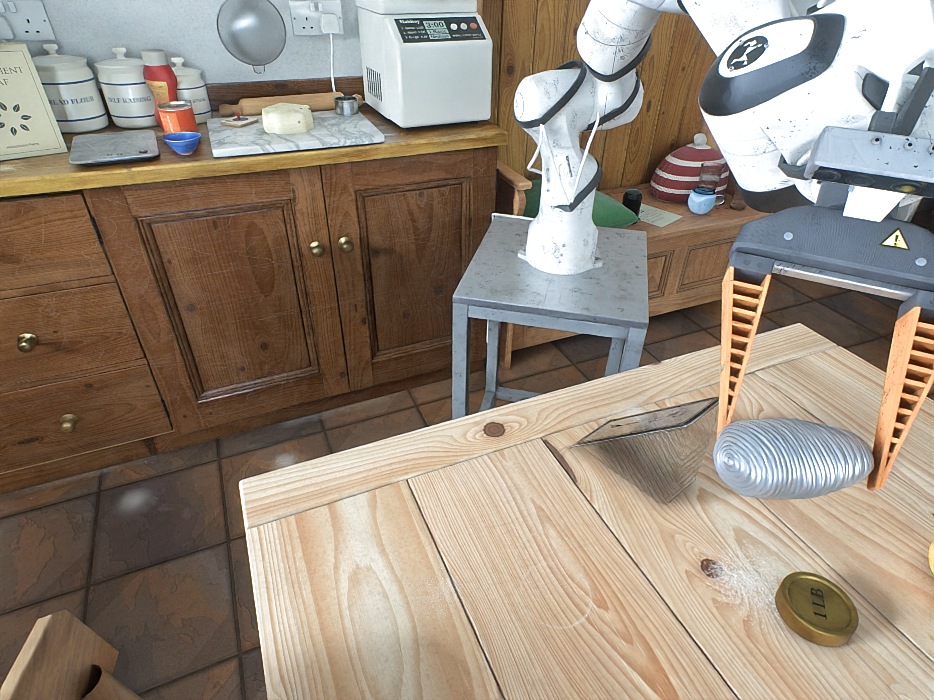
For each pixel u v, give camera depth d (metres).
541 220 1.206
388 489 0.658
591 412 0.772
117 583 1.386
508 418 0.759
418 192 1.582
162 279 1.429
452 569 0.575
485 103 1.563
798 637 0.527
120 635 1.286
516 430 0.741
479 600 0.549
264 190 1.406
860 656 0.515
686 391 0.814
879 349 2.244
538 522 0.624
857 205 0.386
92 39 1.500
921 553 0.603
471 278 1.204
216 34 1.597
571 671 0.498
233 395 1.678
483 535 0.609
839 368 0.863
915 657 0.516
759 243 0.408
